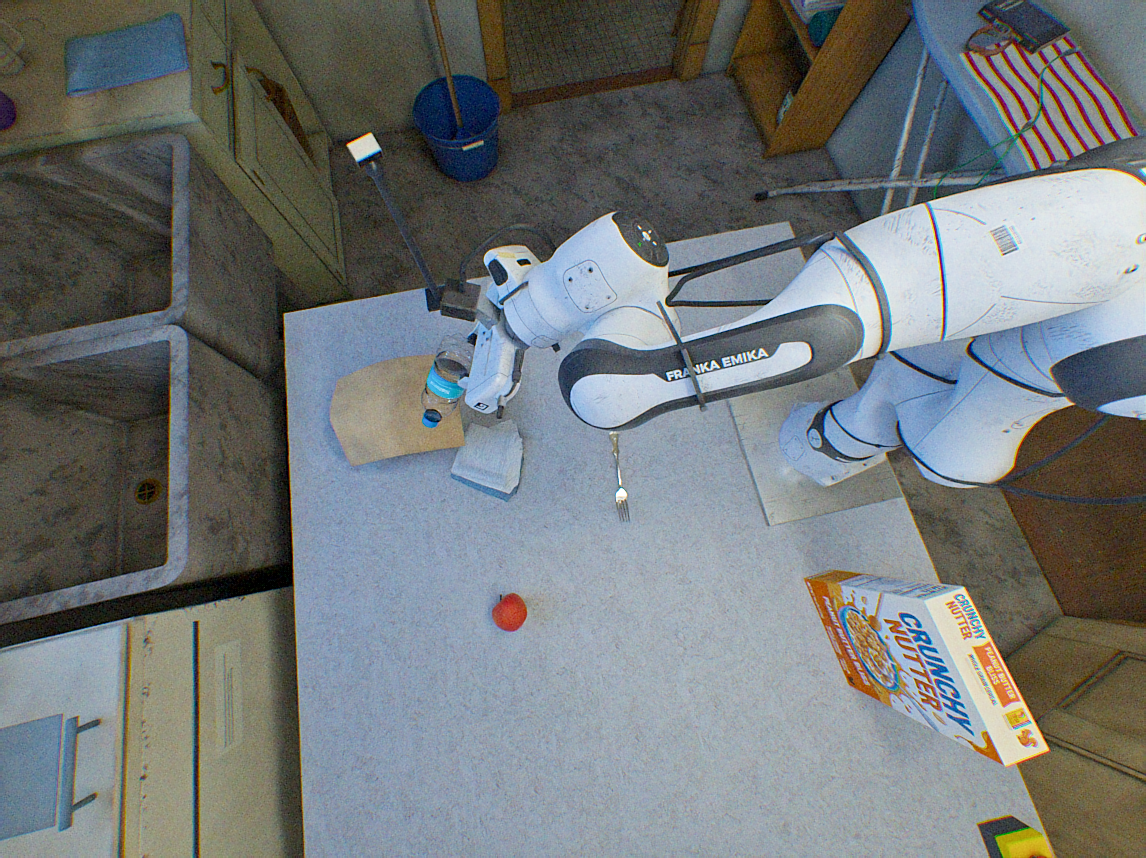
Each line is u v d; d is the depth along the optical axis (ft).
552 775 2.637
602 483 3.115
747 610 2.879
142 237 4.165
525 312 1.602
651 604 2.894
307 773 2.651
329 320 3.487
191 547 2.635
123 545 3.621
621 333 1.382
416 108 6.134
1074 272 0.913
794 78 6.918
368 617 2.887
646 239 1.378
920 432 1.998
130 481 3.766
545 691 2.760
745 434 3.158
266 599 3.543
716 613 2.876
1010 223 0.941
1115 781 3.349
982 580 5.136
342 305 3.523
